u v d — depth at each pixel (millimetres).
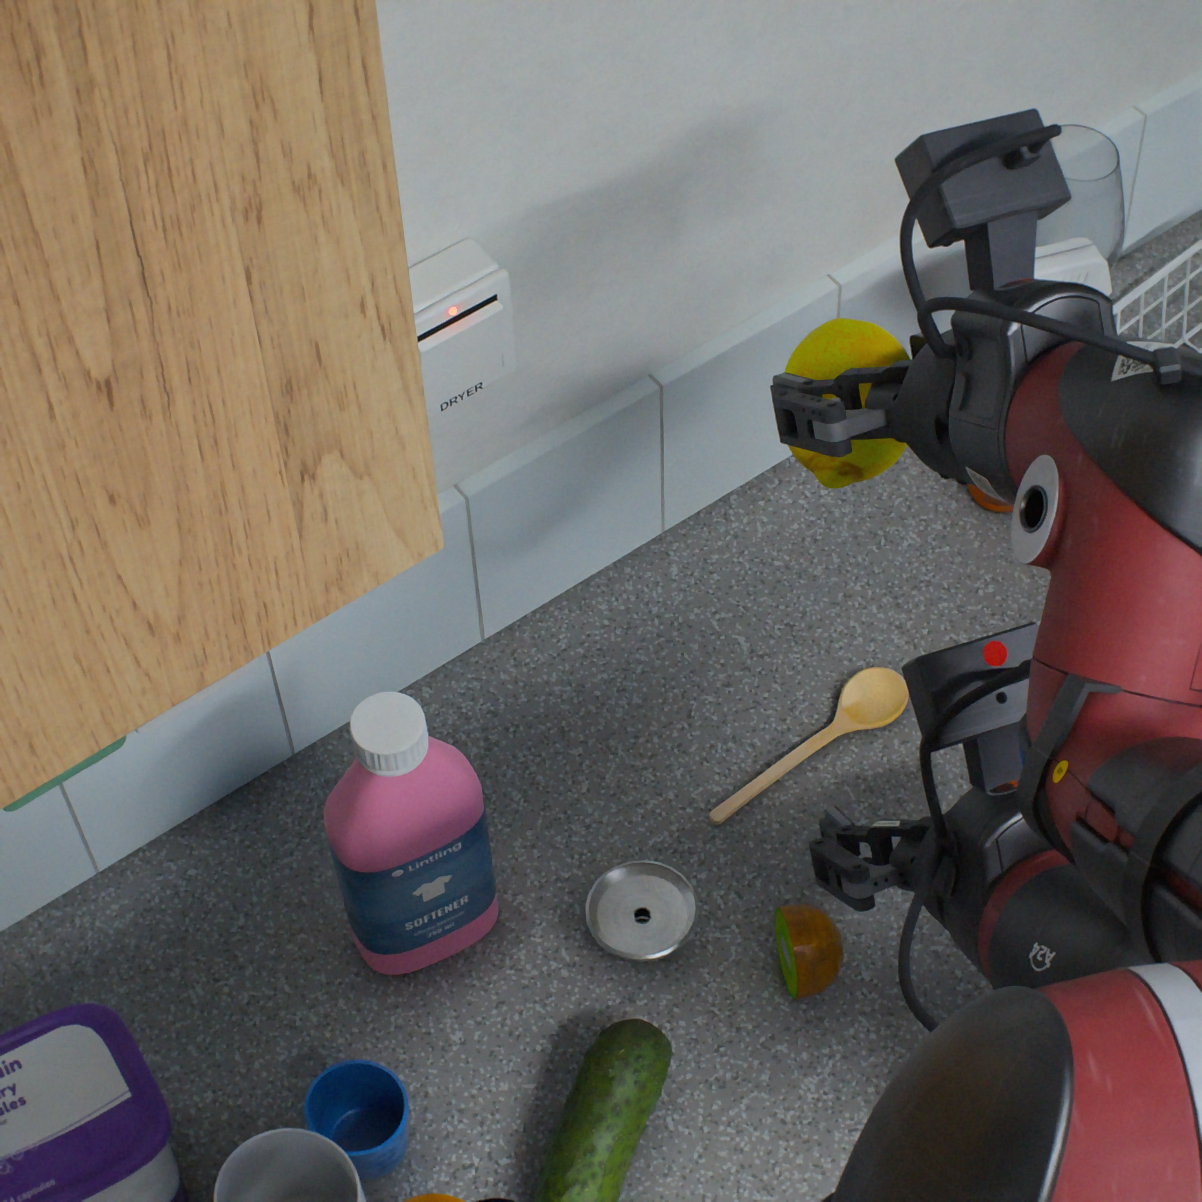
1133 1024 503
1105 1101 488
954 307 916
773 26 1269
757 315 1453
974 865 1079
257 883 1374
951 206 972
